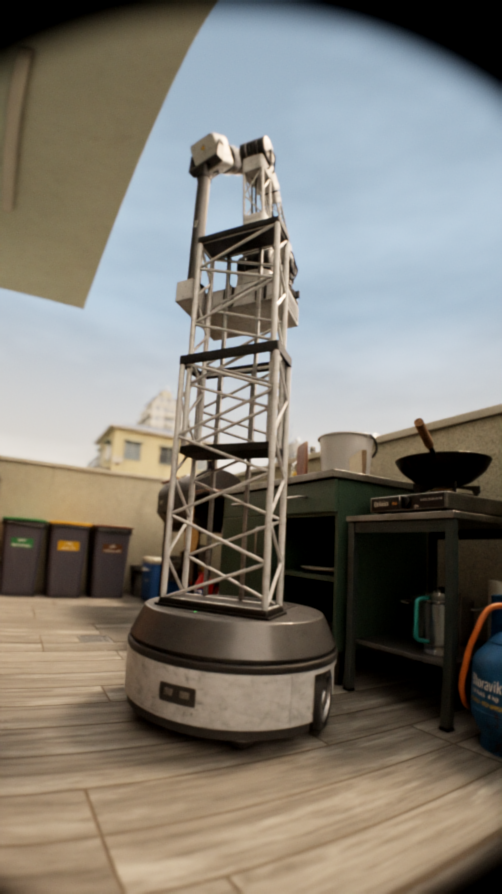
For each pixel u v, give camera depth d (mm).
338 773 855
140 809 689
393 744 1001
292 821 678
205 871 541
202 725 925
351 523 1528
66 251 3065
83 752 879
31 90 1771
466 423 1736
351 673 1435
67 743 911
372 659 1888
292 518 1892
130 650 1116
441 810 699
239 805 724
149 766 847
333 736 1049
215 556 3721
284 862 569
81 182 2400
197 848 594
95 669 1496
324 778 833
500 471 1575
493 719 914
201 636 986
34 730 955
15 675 1332
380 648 1351
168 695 966
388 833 638
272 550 1975
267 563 1067
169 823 656
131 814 671
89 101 1859
